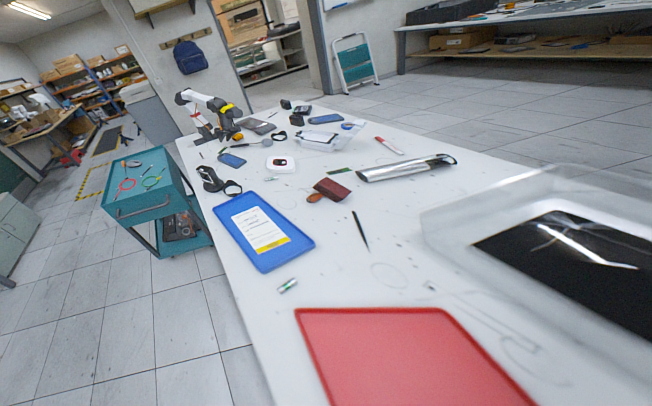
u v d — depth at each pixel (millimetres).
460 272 421
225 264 580
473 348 337
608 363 294
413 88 2209
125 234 1637
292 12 4423
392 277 447
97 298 1249
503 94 1713
